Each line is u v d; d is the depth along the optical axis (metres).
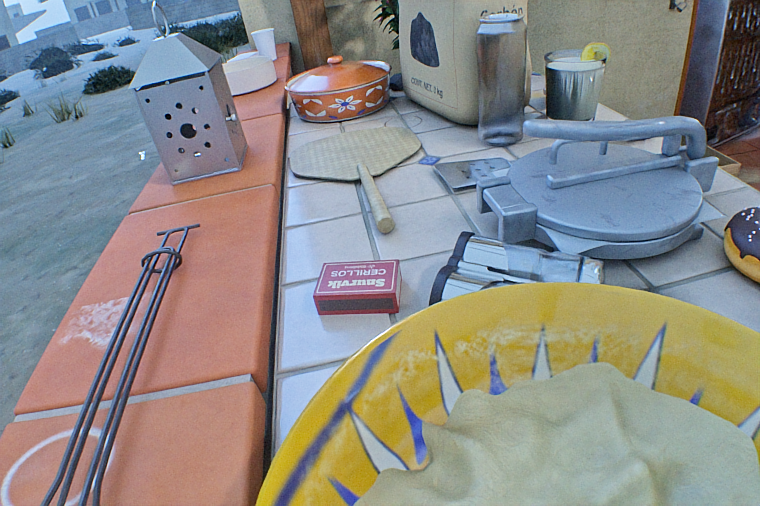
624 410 0.224
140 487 0.230
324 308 0.367
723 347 0.194
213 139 0.557
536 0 1.594
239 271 0.392
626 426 0.218
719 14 1.736
